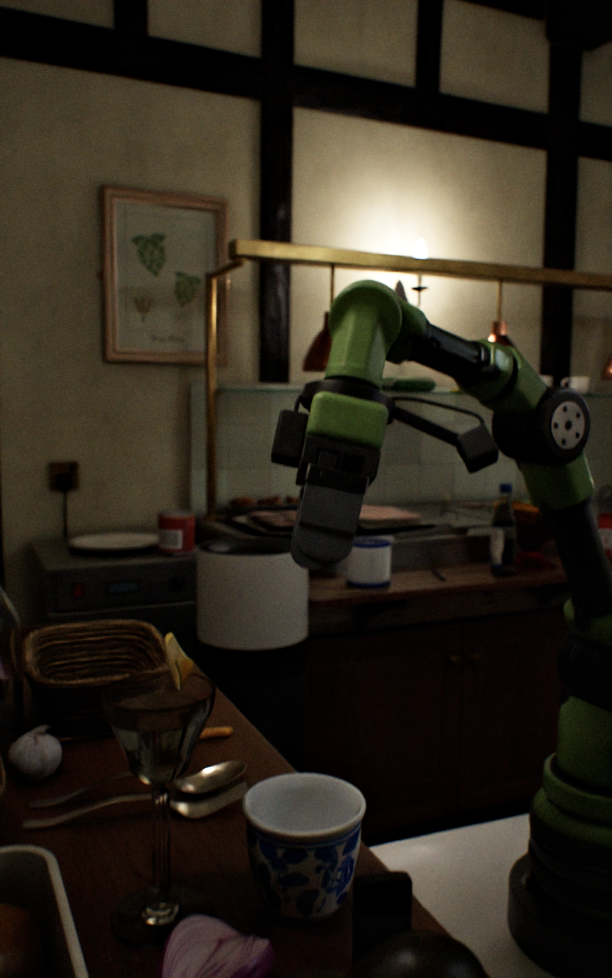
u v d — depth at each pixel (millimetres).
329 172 2727
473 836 996
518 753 2409
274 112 2615
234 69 2548
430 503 3015
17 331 2374
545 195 3099
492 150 2983
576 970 738
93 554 2207
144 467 2570
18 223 2346
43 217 2372
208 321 2469
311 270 2736
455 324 2993
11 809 713
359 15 2715
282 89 2618
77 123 2385
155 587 2139
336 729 2142
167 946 448
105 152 2425
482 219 2995
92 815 704
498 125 2969
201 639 1676
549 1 3003
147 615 2134
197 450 2625
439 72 2848
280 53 2603
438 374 2984
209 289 2457
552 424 670
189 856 641
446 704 2281
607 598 744
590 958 731
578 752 767
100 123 2411
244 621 1612
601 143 3172
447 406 583
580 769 764
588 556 728
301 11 2631
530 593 2393
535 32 3008
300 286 2726
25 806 719
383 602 2018
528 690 2400
